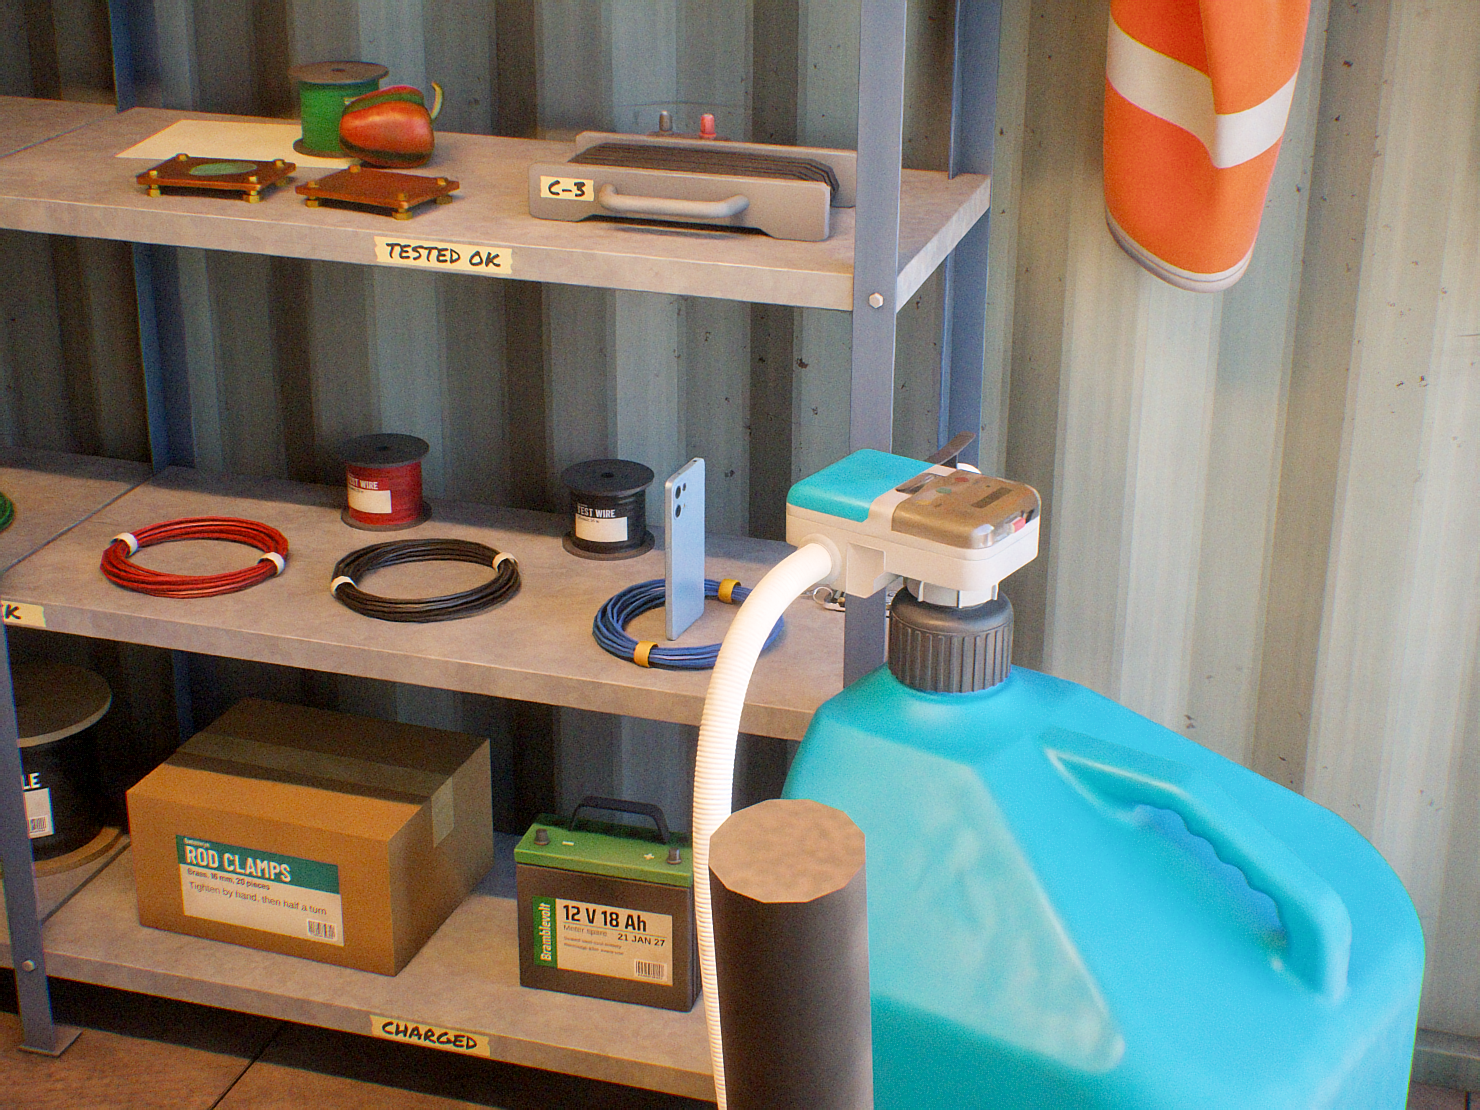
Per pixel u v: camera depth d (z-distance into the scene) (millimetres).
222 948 2472
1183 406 2322
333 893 2407
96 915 2531
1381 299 2203
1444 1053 2468
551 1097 2447
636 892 2327
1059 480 2364
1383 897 1811
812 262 1965
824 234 2017
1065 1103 1597
